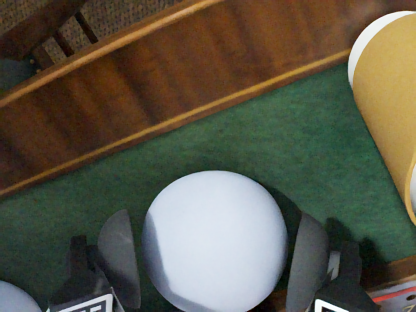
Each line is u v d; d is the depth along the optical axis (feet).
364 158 0.576
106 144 0.543
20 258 0.682
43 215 0.618
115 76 0.485
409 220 0.663
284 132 0.543
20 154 0.547
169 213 0.475
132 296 0.422
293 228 0.656
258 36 0.463
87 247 0.457
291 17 0.450
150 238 0.483
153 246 0.474
